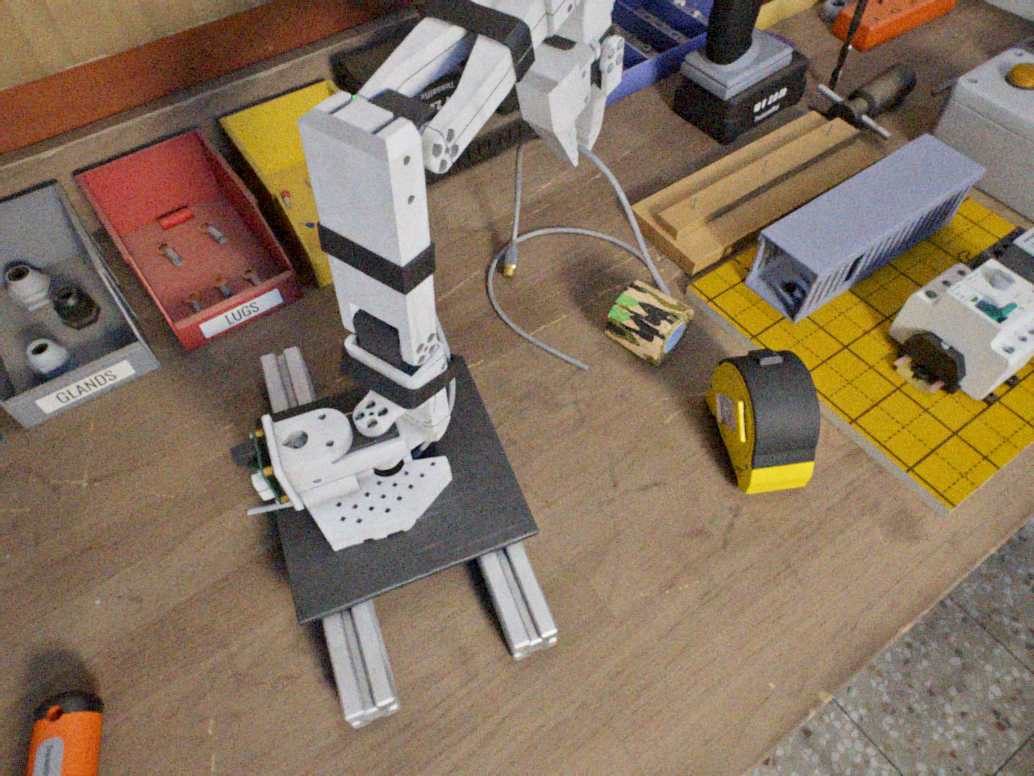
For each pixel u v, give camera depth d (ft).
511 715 1.505
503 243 2.278
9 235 2.097
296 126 2.389
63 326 2.090
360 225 1.168
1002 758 3.928
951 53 2.798
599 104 1.653
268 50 2.332
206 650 1.589
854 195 2.023
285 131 2.380
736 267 2.150
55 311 2.121
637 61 2.707
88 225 2.291
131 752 1.480
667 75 2.744
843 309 2.052
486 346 2.048
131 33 1.985
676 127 2.584
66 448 1.879
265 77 2.307
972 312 1.750
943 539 1.708
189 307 2.125
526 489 1.792
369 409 1.493
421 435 1.622
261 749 1.478
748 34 2.309
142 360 1.972
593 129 1.704
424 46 1.186
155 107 2.194
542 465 1.829
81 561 1.708
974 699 4.088
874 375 1.924
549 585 1.656
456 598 1.642
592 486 1.794
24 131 2.085
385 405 1.498
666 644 1.581
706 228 2.216
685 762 1.454
